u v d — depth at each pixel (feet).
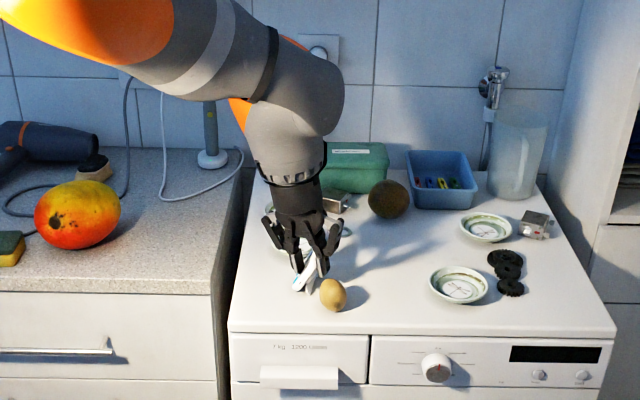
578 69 4.613
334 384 3.518
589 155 4.396
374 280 3.770
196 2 2.360
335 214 4.371
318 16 4.614
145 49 2.216
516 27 4.660
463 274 3.763
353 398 3.703
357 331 3.464
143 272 3.717
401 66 4.789
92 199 3.732
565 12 4.613
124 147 5.053
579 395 3.704
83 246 3.781
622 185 4.508
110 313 3.818
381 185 4.201
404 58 4.761
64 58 4.745
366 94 4.889
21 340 3.910
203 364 4.009
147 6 2.084
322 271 3.559
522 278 3.826
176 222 4.170
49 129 4.665
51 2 1.857
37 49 4.712
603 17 4.224
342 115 4.968
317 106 2.899
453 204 4.426
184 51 2.389
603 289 4.411
